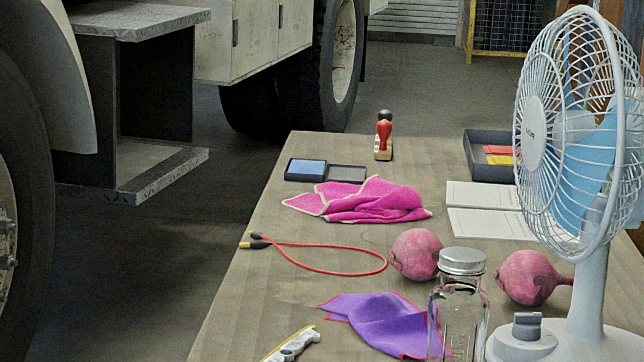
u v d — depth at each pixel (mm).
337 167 1978
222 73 4040
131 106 3749
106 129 3083
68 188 3185
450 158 2101
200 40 4029
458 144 2223
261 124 5772
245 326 1253
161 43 3664
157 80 3701
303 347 1189
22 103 2596
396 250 1403
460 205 1778
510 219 1708
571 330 1166
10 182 2619
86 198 3179
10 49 2804
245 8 4118
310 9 5099
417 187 1882
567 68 1034
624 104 986
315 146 2144
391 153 2079
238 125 5837
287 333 1239
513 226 1672
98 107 3072
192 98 3689
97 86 3056
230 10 3971
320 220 1667
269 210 1705
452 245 1579
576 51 2477
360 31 6207
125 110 3759
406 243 1395
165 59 3675
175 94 3698
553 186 1058
